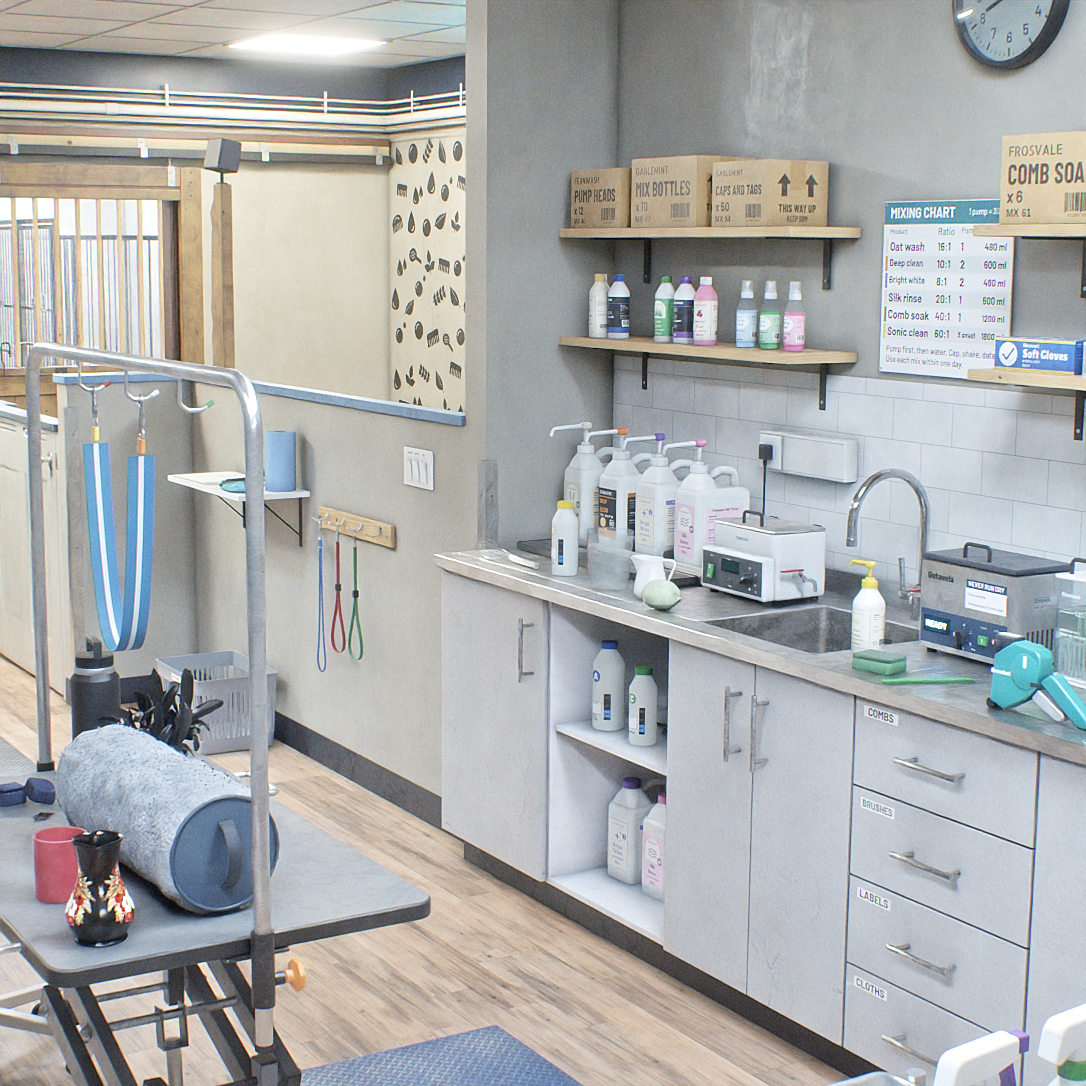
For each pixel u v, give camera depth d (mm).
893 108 4387
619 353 5447
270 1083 2948
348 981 4502
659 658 5000
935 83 4262
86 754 3034
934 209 4281
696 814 4283
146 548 3088
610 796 4978
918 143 4325
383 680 5965
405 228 9943
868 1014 3815
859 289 4538
